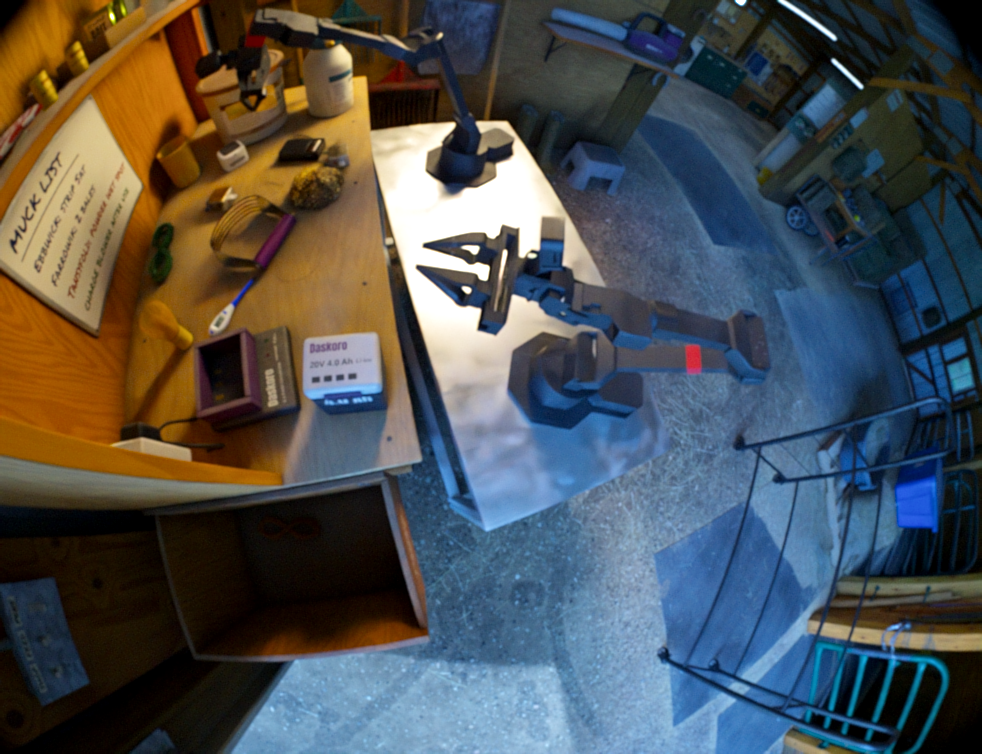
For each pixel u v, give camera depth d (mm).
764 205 2600
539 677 1155
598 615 1272
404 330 1294
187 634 363
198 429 425
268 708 890
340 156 570
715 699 1205
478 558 1259
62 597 183
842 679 1357
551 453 681
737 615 1373
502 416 682
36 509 216
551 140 1693
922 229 2065
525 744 1040
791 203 2699
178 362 440
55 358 229
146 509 384
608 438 713
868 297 3113
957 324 1745
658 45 997
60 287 227
